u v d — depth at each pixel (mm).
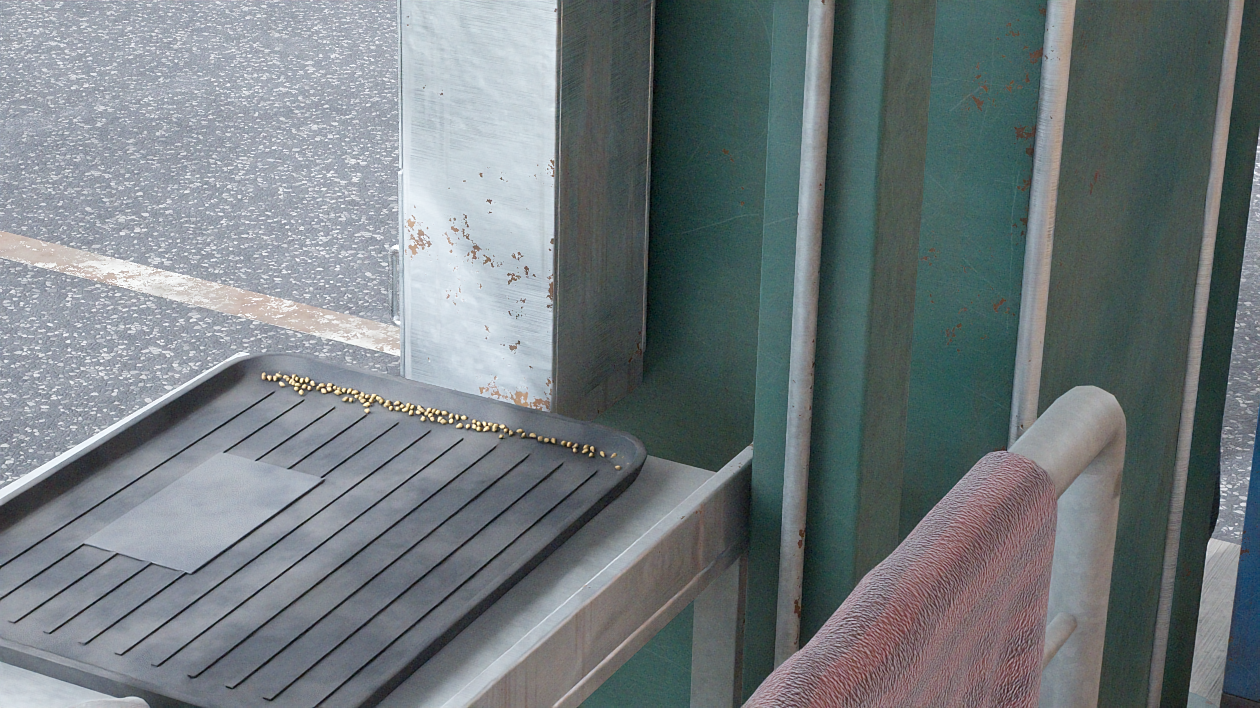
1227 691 3315
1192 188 2542
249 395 2223
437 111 2151
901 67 1833
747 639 2034
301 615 1879
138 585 1914
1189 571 3191
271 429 2162
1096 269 2303
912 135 1880
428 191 2183
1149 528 2675
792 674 1298
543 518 2027
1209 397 3099
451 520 2020
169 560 1945
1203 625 3529
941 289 2195
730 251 2282
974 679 1478
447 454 2127
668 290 2327
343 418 2185
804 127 1831
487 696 1689
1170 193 2473
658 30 2240
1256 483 3197
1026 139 2112
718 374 2332
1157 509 2688
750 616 2025
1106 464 1675
